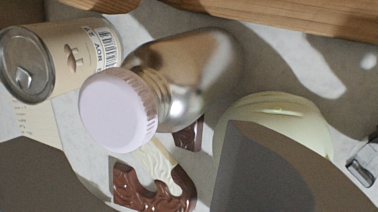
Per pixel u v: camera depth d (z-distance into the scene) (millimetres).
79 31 345
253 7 302
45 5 426
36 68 316
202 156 397
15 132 535
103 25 380
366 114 306
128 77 196
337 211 85
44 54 306
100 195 495
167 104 222
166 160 411
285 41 316
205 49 261
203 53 254
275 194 112
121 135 201
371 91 298
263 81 336
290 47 315
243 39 332
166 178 420
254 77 339
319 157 112
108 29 381
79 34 342
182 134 386
